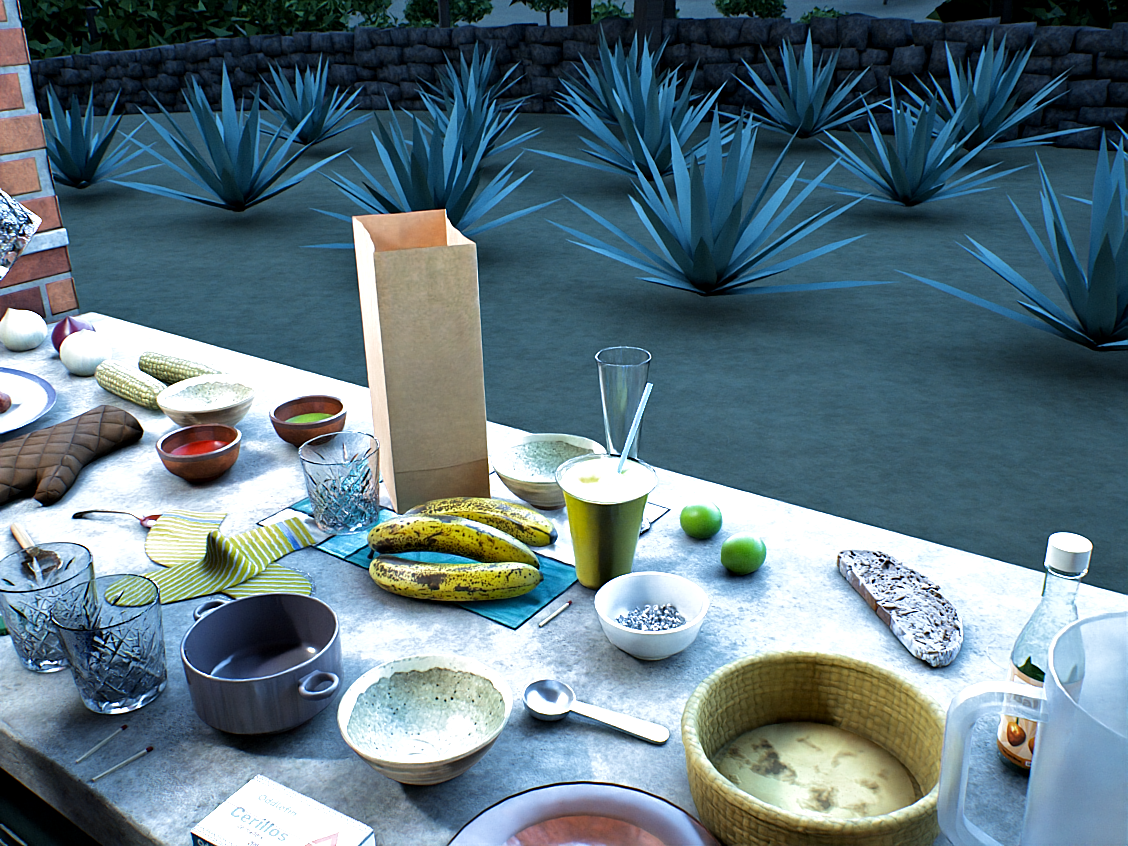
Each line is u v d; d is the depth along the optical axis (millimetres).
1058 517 2994
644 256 5793
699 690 788
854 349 4335
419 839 743
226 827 726
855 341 4426
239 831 723
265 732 823
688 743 736
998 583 1032
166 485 1273
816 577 1051
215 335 4689
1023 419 3638
